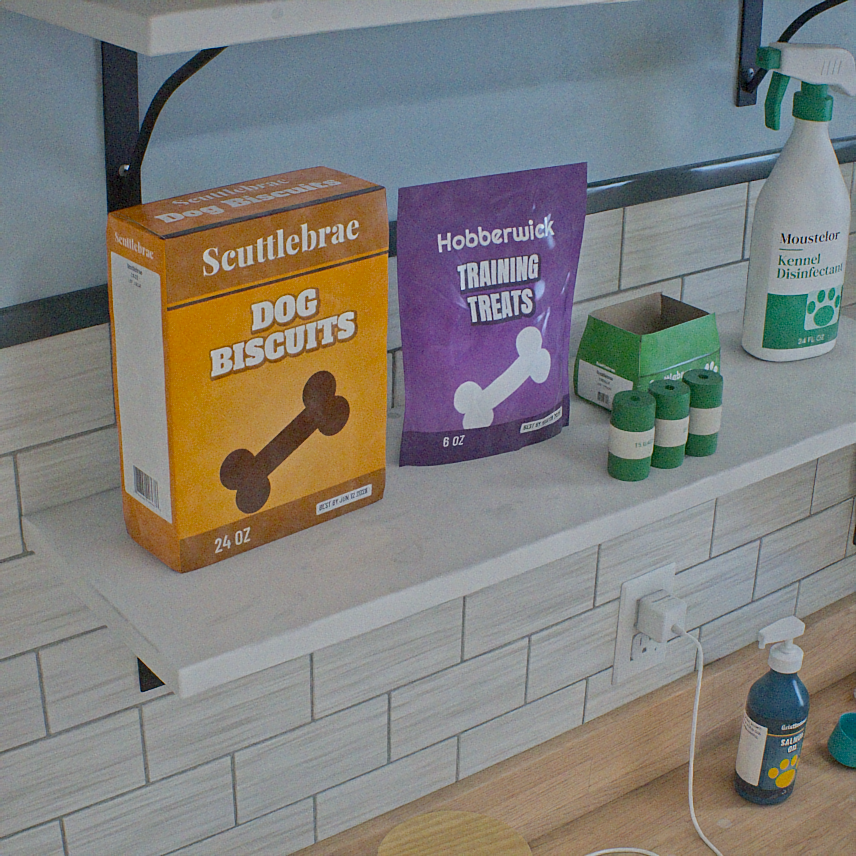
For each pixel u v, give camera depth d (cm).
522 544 99.6
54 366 99.3
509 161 116.4
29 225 94.5
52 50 91.0
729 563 152.5
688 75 124.6
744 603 156.8
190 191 100.8
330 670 124.4
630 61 120.1
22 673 106.3
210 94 98.9
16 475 100.7
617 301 129.0
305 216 91.8
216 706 118.4
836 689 169.5
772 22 128.5
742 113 130.2
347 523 101.6
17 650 105.3
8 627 104.2
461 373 106.6
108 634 109.7
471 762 139.4
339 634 92.3
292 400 96.0
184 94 97.8
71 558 96.6
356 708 127.8
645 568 144.3
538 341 108.9
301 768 126.4
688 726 155.1
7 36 88.8
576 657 143.0
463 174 114.2
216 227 87.9
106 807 115.3
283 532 99.4
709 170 129.1
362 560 97.4
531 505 104.3
